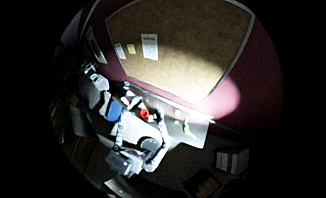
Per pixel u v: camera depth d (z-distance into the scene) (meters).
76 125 0.700
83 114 1.378
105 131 1.398
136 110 0.955
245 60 0.206
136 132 1.508
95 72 2.370
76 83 2.541
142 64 0.648
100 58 1.069
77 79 3.117
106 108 1.851
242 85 0.312
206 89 0.514
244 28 0.096
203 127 0.797
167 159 1.133
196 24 0.224
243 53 0.192
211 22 0.180
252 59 0.169
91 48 0.949
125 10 0.234
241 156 0.386
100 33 0.491
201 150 1.208
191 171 0.890
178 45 0.363
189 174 0.841
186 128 0.774
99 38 0.578
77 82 2.806
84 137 0.711
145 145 1.171
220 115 0.689
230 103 0.484
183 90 0.666
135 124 1.633
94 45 0.765
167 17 0.246
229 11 0.084
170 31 0.311
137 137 1.432
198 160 1.055
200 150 1.211
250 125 0.472
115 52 0.701
